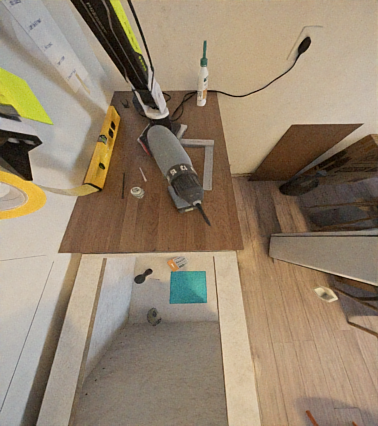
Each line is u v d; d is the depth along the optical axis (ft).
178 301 1.998
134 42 0.709
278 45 1.529
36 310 0.917
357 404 2.683
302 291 3.453
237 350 0.927
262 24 1.374
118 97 1.891
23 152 0.377
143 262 2.210
